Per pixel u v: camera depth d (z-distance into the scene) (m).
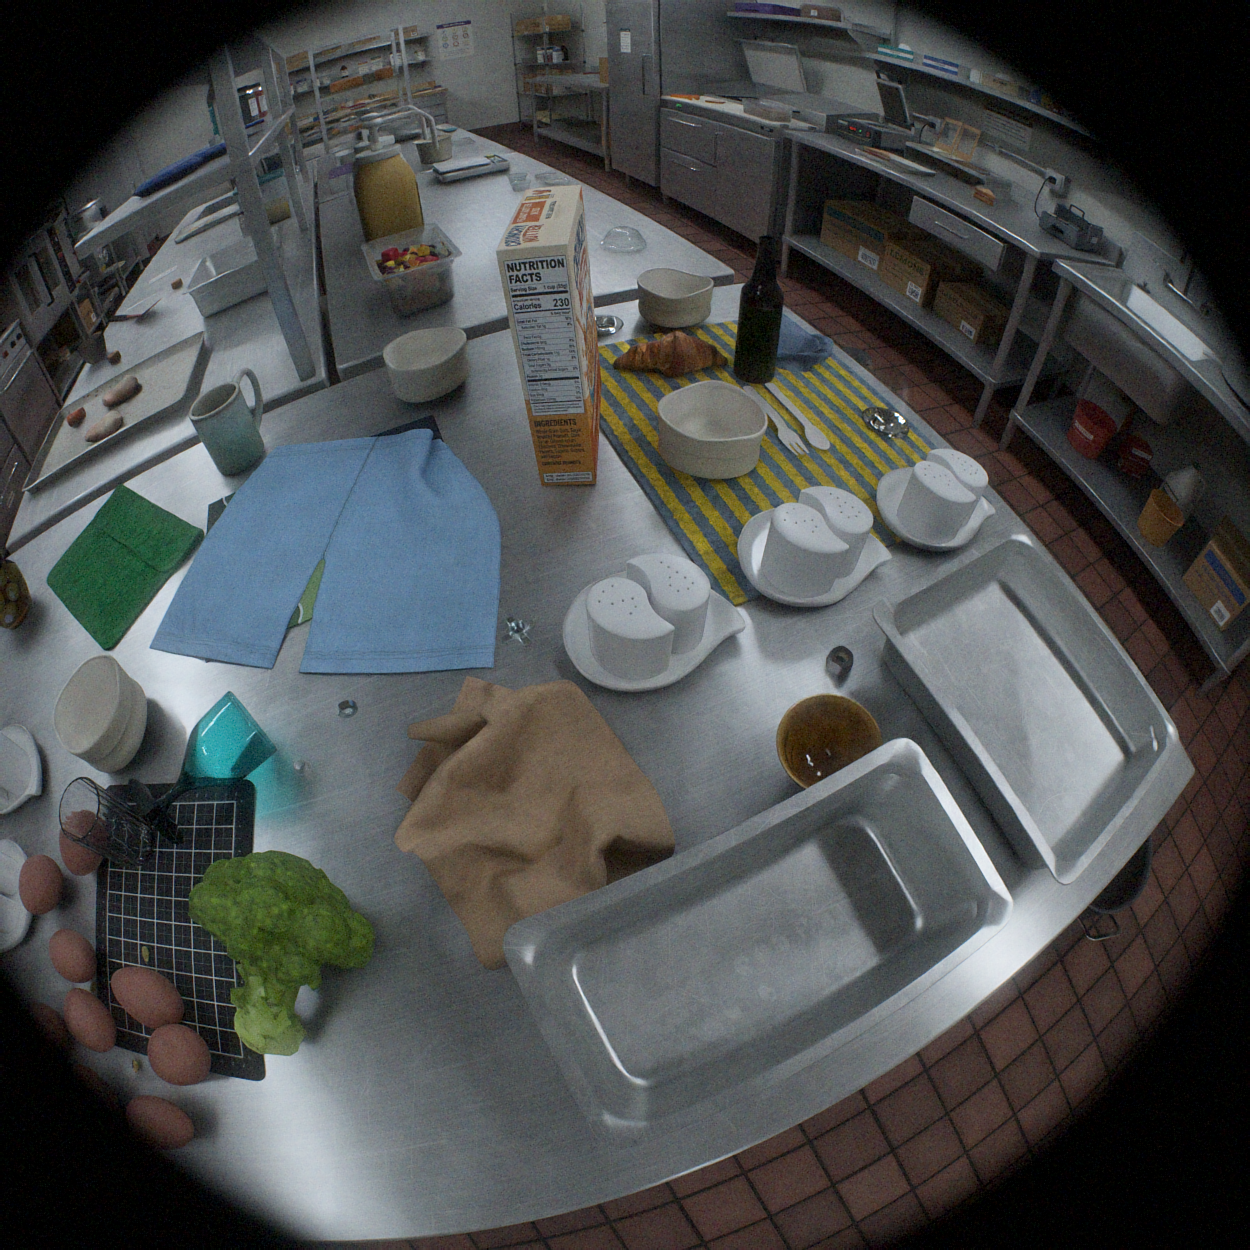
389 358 0.812
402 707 0.570
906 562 0.647
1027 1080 0.898
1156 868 1.142
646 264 1.090
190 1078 0.317
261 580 0.660
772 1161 0.904
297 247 1.376
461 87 5.183
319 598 0.641
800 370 0.849
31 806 0.491
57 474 0.852
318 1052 0.383
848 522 0.567
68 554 0.722
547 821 0.499
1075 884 0.426
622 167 3.760
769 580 0.620
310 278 1.200
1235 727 1.334
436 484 0.731
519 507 0.708
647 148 3.333
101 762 0.485
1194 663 1.506
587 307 0.638
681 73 2.794
